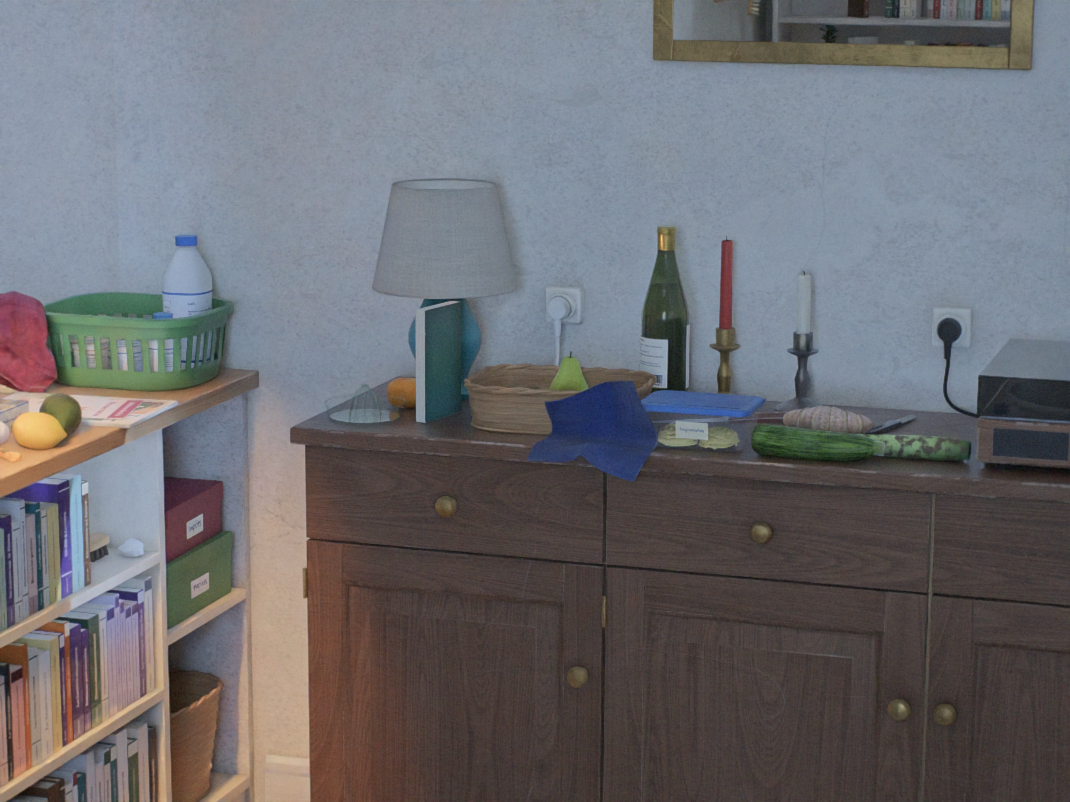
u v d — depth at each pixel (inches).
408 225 160.76
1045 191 157.80
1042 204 158.01
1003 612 144.81
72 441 153.59
